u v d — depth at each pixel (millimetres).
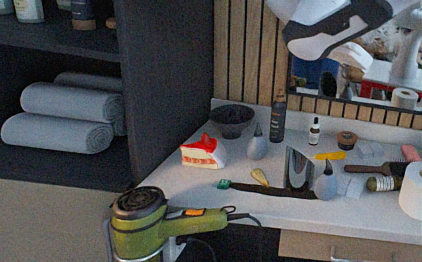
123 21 590
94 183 693
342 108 1043
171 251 875
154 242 614
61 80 821
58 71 962
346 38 525
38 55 894
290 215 709
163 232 617
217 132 957
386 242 755
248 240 1240
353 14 473
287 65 984
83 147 733
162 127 770
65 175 696
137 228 578
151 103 712
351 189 794
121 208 589
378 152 981
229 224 746
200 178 764
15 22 678
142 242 594
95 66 971
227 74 994
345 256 767
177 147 856
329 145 1005
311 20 547
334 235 742
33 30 655
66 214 720
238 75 991
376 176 901
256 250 1260
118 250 593
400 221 756
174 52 767
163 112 764
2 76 812
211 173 787
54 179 686
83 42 645
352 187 802
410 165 818
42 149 756
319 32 524
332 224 710
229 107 983
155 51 695
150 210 587
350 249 759
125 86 635
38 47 612
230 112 966
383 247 760
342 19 487
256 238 1238
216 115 945
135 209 577
